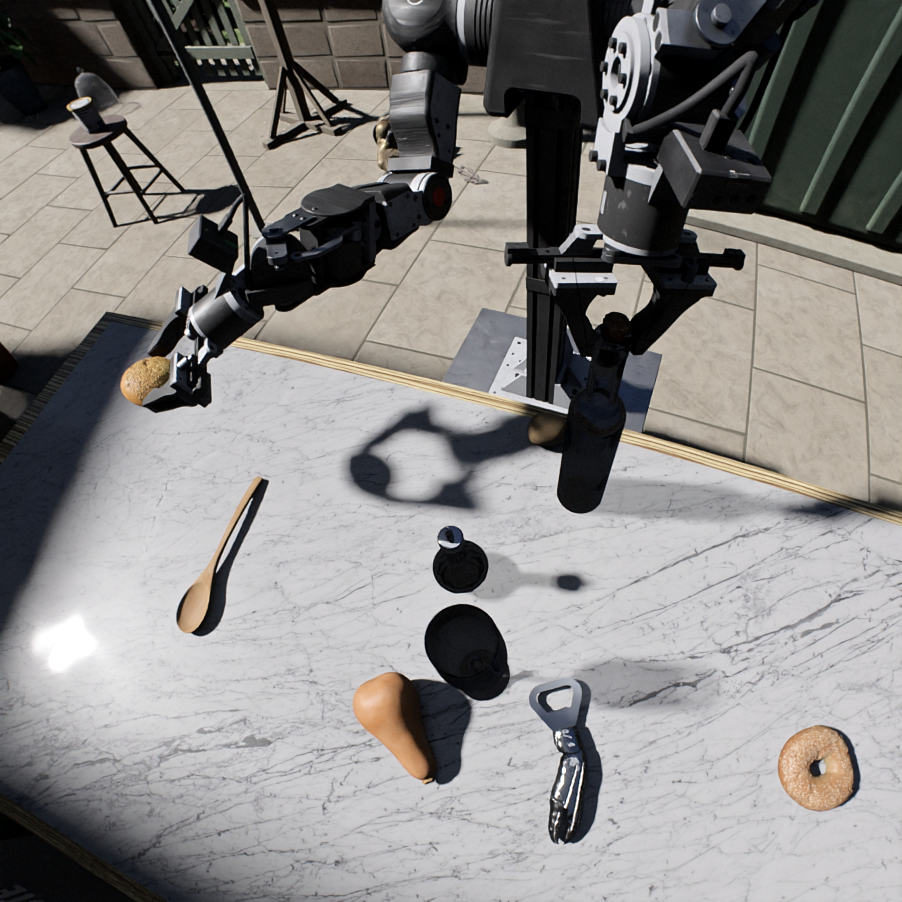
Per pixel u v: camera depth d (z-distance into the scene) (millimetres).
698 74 212
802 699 498
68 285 2177
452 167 574
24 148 2974
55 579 605
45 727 516
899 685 493
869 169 1656
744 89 177
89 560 616
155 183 2557
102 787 485
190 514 641
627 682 524
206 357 459
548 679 531
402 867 449
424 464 655
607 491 625
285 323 1893
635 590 569
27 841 681
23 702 530
